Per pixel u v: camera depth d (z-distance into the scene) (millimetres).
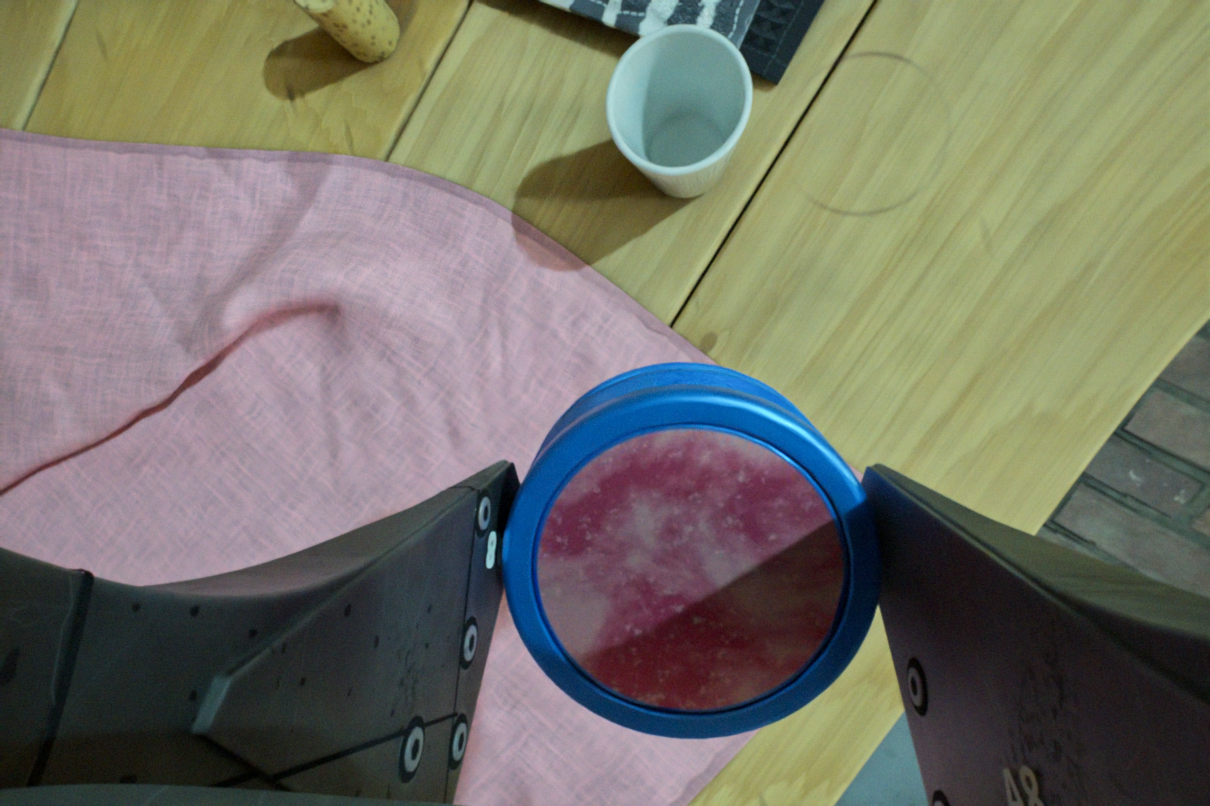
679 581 128
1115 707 64
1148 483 1025
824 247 277
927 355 271
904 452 274
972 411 269
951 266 269
